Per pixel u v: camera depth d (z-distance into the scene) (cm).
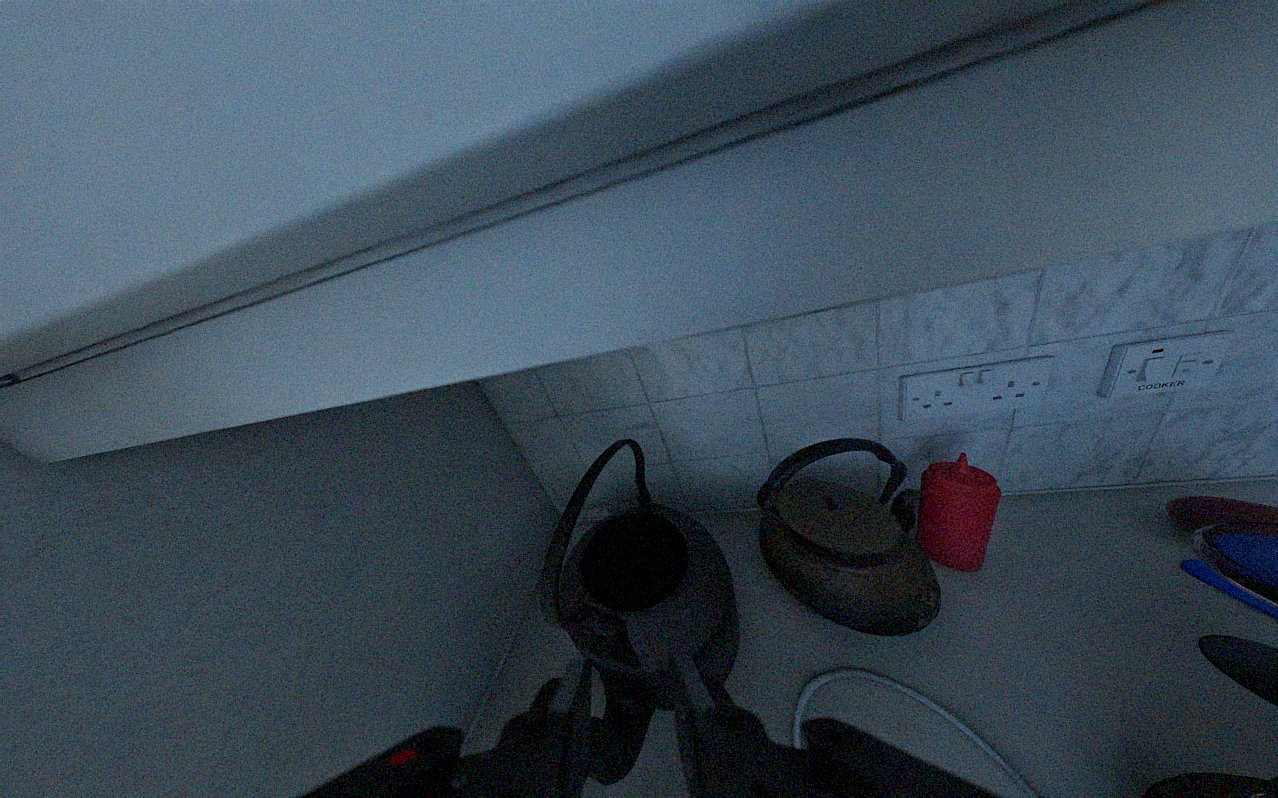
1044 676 22.5
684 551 40.1
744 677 26.3
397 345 7.5
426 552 27.9
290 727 17.2
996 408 33.0
